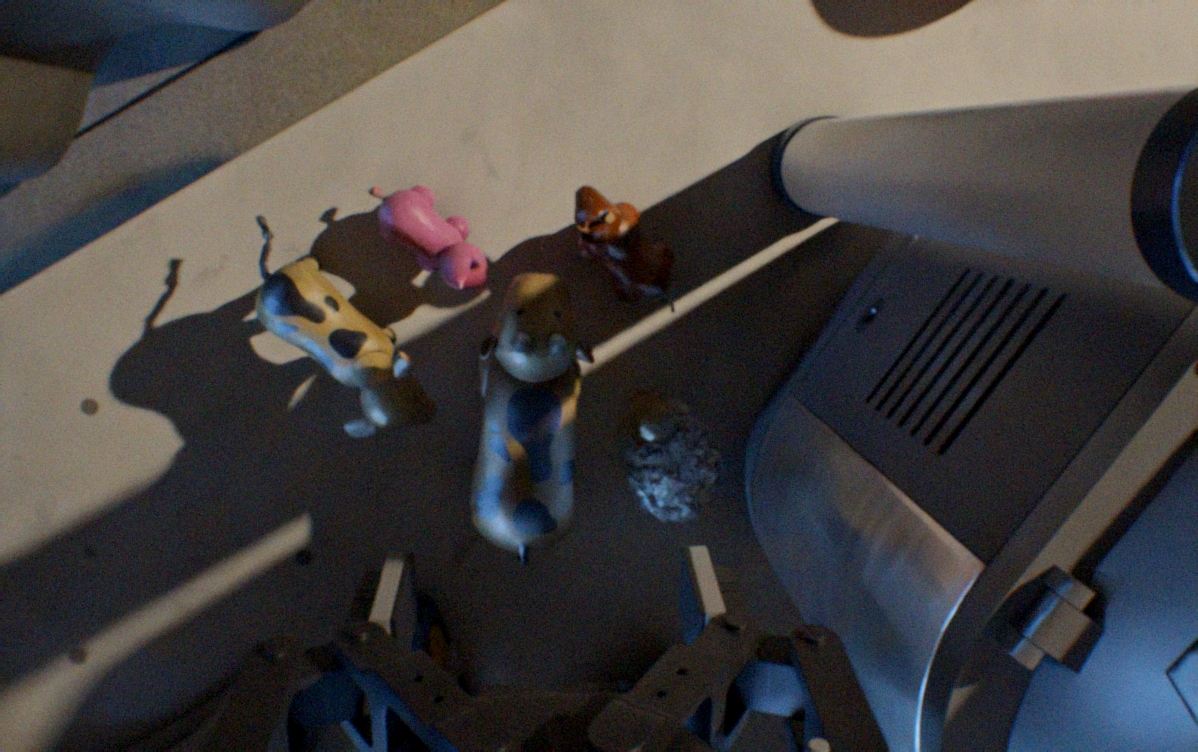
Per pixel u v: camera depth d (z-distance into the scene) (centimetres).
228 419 48.0
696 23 46.1
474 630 51.2
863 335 41.4
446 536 50.1
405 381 40.8
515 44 45.6
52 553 48.6
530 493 42.5
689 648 23.5
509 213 47.1
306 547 49.6
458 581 50.6
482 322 48.1
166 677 50.4
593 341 48.7
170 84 114.0
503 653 51.6
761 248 48.5
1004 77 47.8
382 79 45.4
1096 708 23.8
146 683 50.3
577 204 42.4
